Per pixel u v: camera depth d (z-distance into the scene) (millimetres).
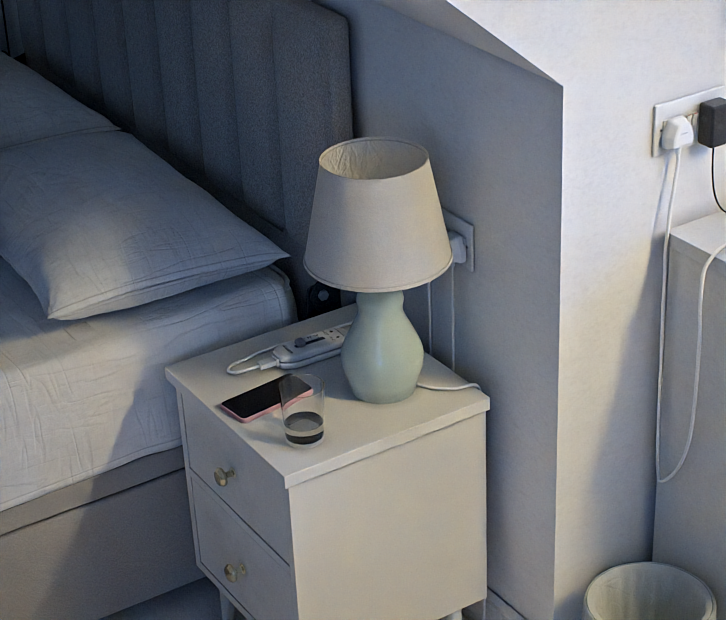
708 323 2604
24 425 2809
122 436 2937
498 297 2714
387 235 2530
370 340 2682
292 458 2600
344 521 2683
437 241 2588
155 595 3129
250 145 3145
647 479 2864
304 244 3095
